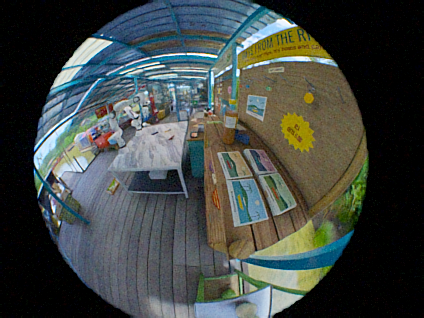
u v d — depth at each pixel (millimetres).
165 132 1688
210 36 539
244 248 123
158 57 1320
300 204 192
